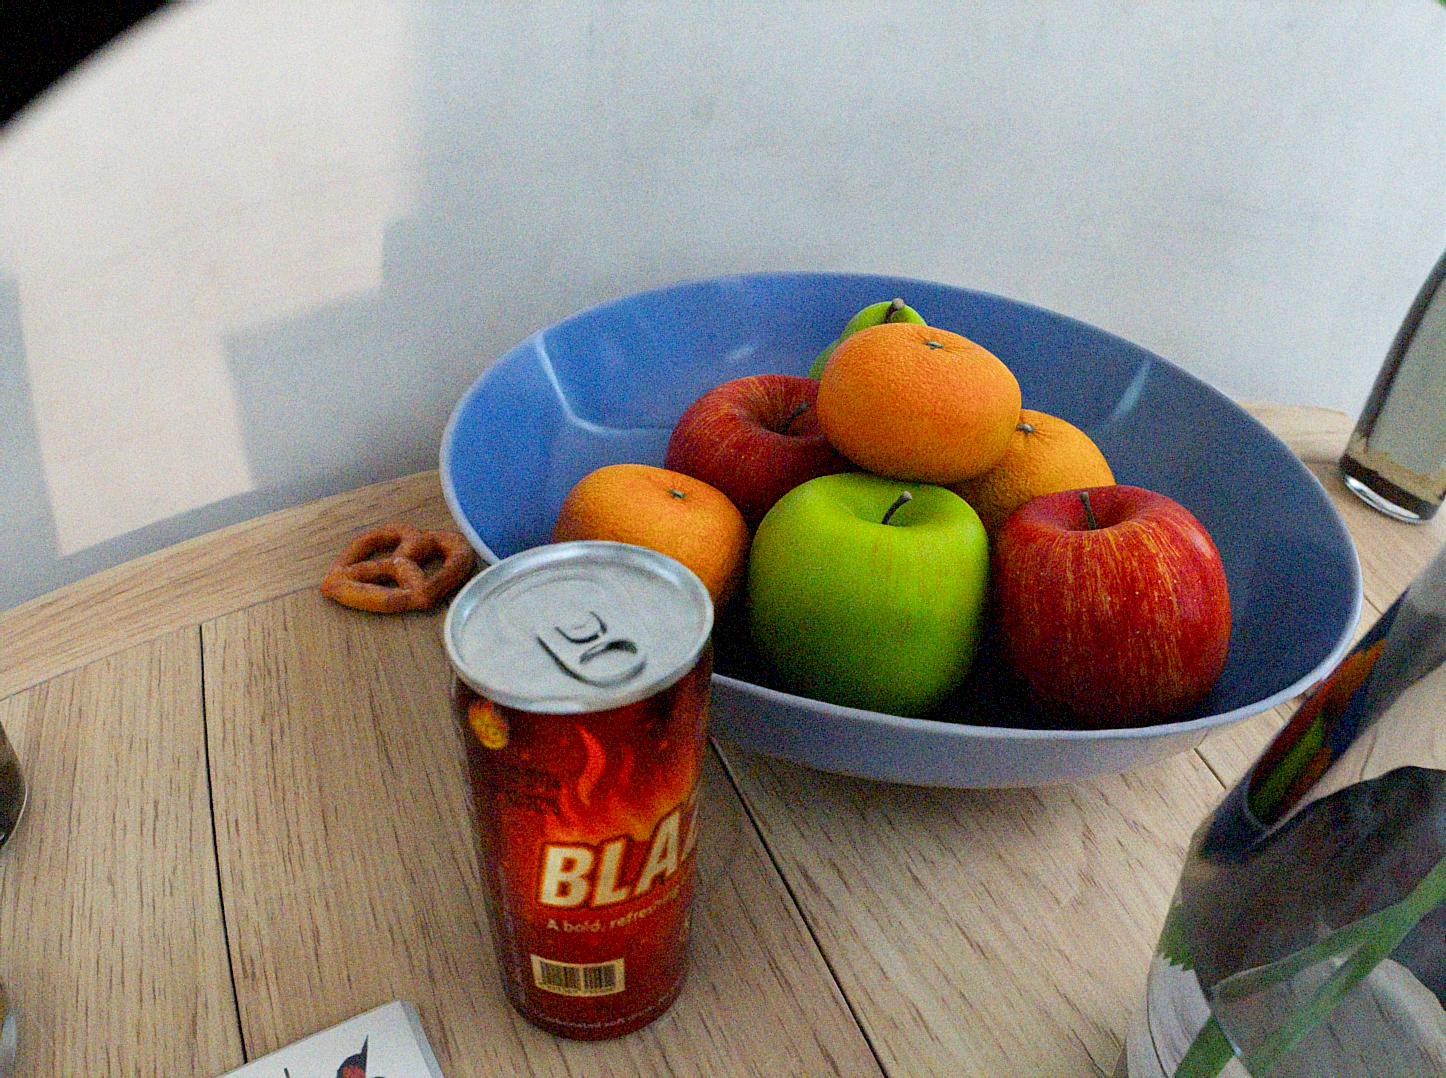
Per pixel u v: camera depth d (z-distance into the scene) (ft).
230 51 0.747
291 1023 0.965
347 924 1.023
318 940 1.010
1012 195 1.419
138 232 0.915
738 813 1.146
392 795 1.104
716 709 0.904
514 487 1.124
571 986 0.916
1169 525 0.988
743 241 1.361
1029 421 1.155
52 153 0.730
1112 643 1.026
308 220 1.040
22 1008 0.926
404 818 1.092
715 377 1.341
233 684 1.160
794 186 1.299
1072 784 1.231
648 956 0.916
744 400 1.120
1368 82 1.283
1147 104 1.294
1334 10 1.123
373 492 1.369
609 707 0.667
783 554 1.019
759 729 0.919
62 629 1.186
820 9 1.022
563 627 0.698
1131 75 1.234
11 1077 0.890
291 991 0.980
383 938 1.020
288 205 1.004
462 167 1.076
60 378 1.031
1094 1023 1.079
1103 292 1.654
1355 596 1.059
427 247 1.166
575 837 0.759
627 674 0.690
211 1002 0.962
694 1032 1.017
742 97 1.130
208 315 1.087
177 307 1.049
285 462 1.361
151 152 0.820
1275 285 1.726
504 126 1.043
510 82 0.983
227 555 1.278
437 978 1.008
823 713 0.847
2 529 1.166
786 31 1.044
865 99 1.188
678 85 1.080
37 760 1.075
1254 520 1.257
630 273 1.343
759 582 1.057
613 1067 0.989
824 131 1.223
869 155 1.284
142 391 1.129
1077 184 1.426
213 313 1.089
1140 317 1.728
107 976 0.958
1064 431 1.156
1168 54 1.201
